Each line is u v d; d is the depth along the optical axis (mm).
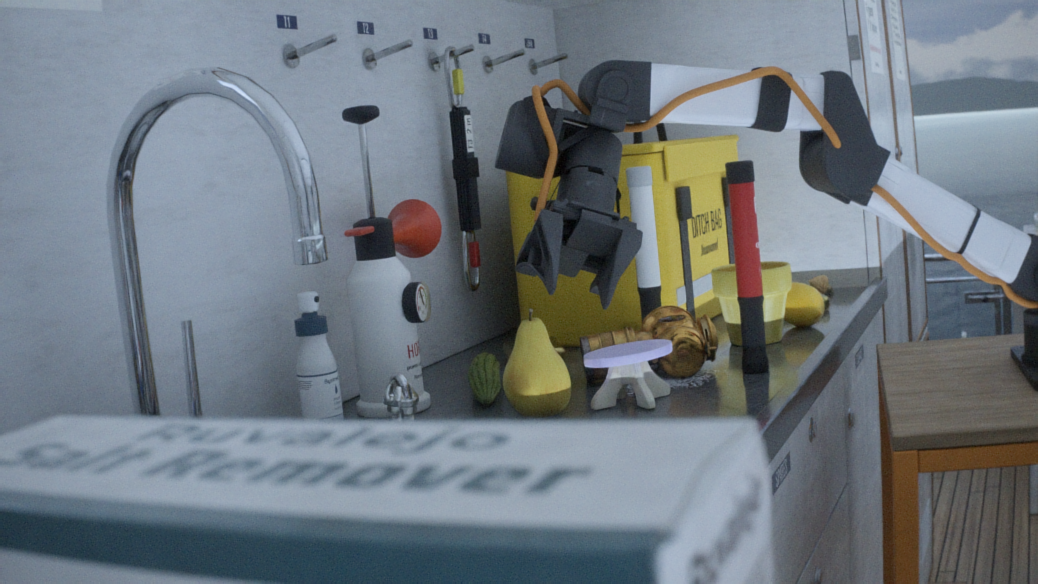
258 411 1198
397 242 1322
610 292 1014
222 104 1164
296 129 820
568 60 1988
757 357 1267
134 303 903
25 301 910
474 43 1701
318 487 199
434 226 1384
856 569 1519
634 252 1040
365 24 1425
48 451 245
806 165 1176
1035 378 1134
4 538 202
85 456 237
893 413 1116
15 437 263
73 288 963
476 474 199
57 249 947
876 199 1133
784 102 1122
